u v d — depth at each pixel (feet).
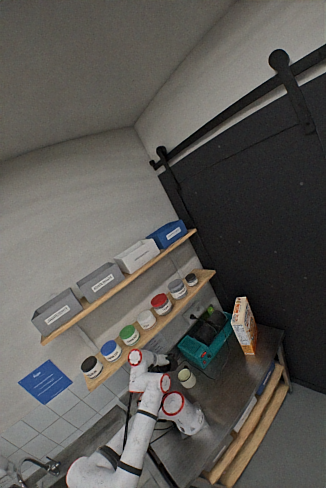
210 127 2.381
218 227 3.286
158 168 3.687
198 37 1.724
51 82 1.486
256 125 1.881
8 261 2.225
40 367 2.255
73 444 2.211
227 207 2.904
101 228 3.138
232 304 4.194
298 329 2.964
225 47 1.678
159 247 3.246
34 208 2.505
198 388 2.773
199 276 3.775
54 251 2.644
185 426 2.011
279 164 1.957
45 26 0.883
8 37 0.796
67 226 2.796
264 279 3.064
